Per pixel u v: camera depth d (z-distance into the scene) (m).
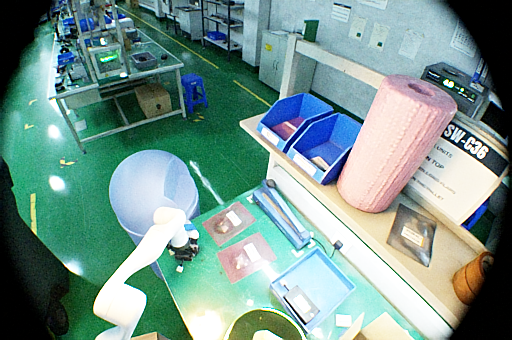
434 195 0.583
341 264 1.038
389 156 0.491
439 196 0.572
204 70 4.567
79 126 3.011
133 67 2.566
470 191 0.496
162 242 0.660
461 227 0.568
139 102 3.314
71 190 2.215
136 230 1.114
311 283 0.963
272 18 3.931
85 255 1.751
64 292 1.477
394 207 0.649
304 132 0.717
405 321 0.854
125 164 1.079
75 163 2.495
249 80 4.327
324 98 3.708
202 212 2.143
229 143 2.912
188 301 0.889
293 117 0.922
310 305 0.857
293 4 3.444
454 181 0.525
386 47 2.602
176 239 0.828
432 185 0.579
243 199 1.279
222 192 2.330
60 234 1.856
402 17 2.297
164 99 3.155
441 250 0.550
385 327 0.661
